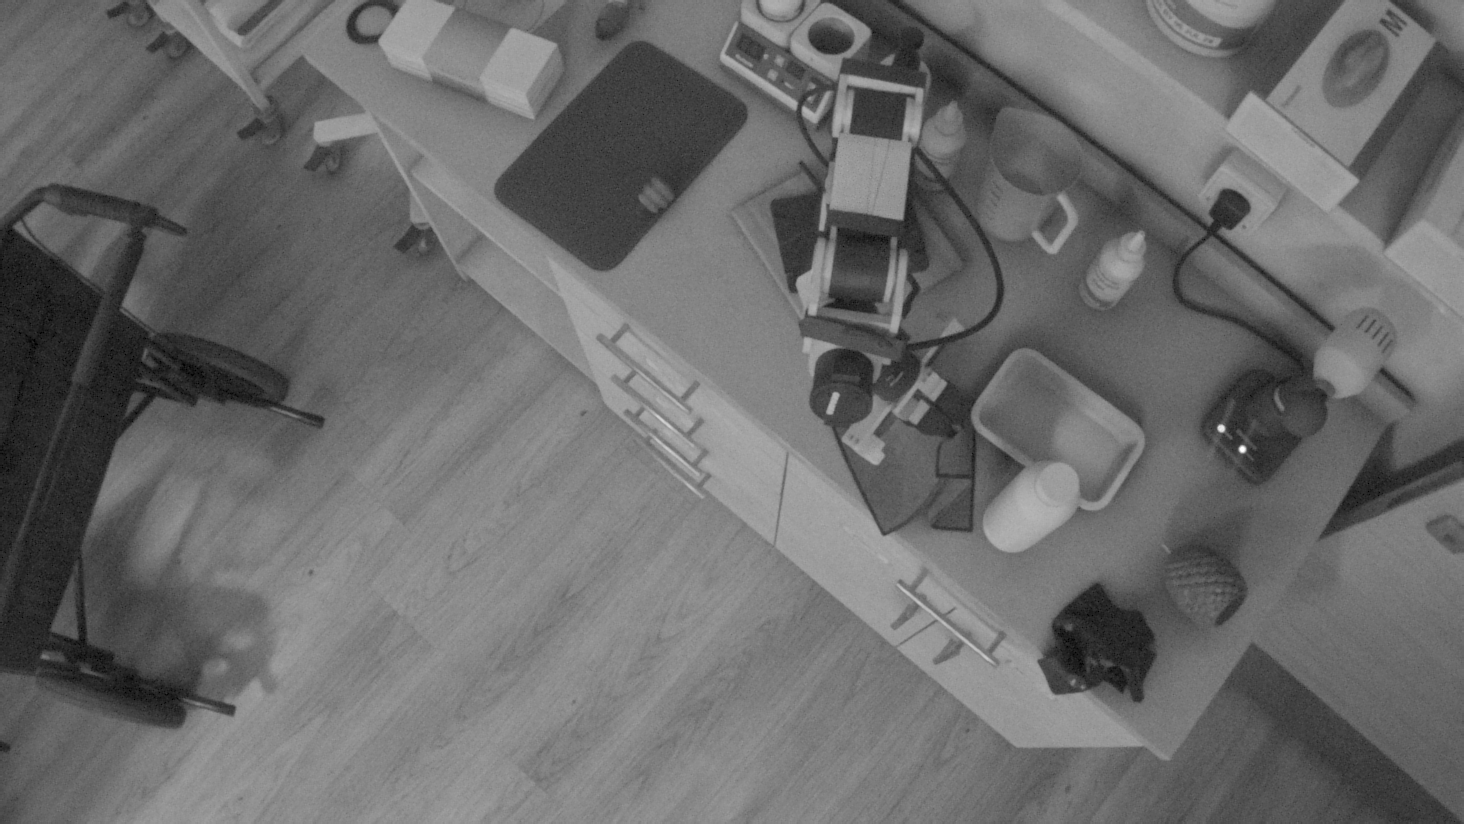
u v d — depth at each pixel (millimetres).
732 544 2211
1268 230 1286
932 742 2105
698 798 2075
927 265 1378
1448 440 1317
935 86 1476
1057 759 2095
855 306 1005
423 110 1464
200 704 2001
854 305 1005
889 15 1443
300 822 2051
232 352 2030
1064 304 1388
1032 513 1128
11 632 1597
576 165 1436
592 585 2187
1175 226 1368
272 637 2152
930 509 1278
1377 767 1900
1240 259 1343
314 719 2108
